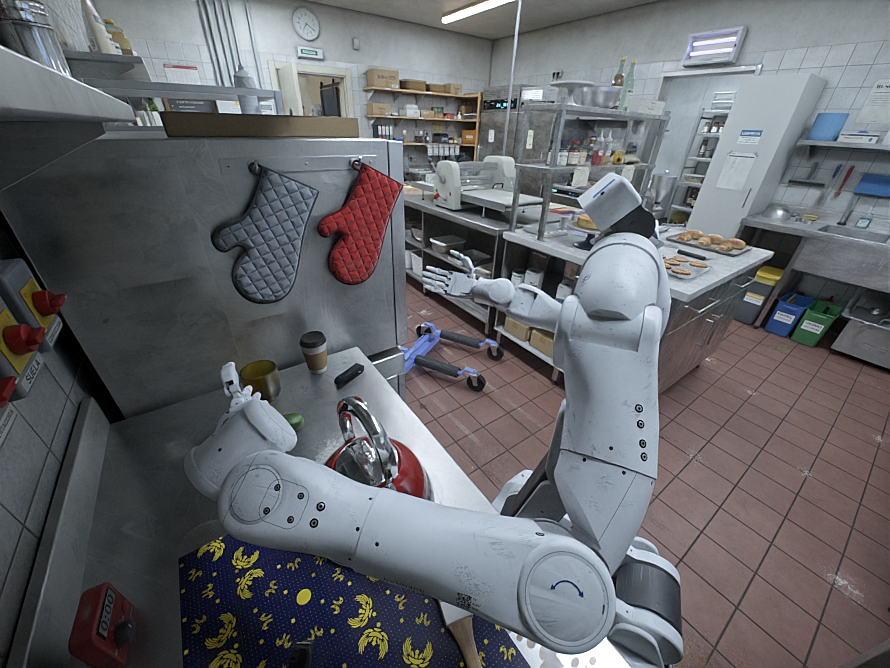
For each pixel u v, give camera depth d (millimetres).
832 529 1465
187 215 669
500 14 4113
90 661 371
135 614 446
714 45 3221
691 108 4969
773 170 2887
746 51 3062
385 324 1074
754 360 2607
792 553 1377
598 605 282
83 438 603
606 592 285
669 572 900
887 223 2657
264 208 711
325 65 4206
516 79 5143
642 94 3846
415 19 4410
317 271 873
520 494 967
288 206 736
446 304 3301
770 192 3104
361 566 316
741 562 1348
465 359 2516
